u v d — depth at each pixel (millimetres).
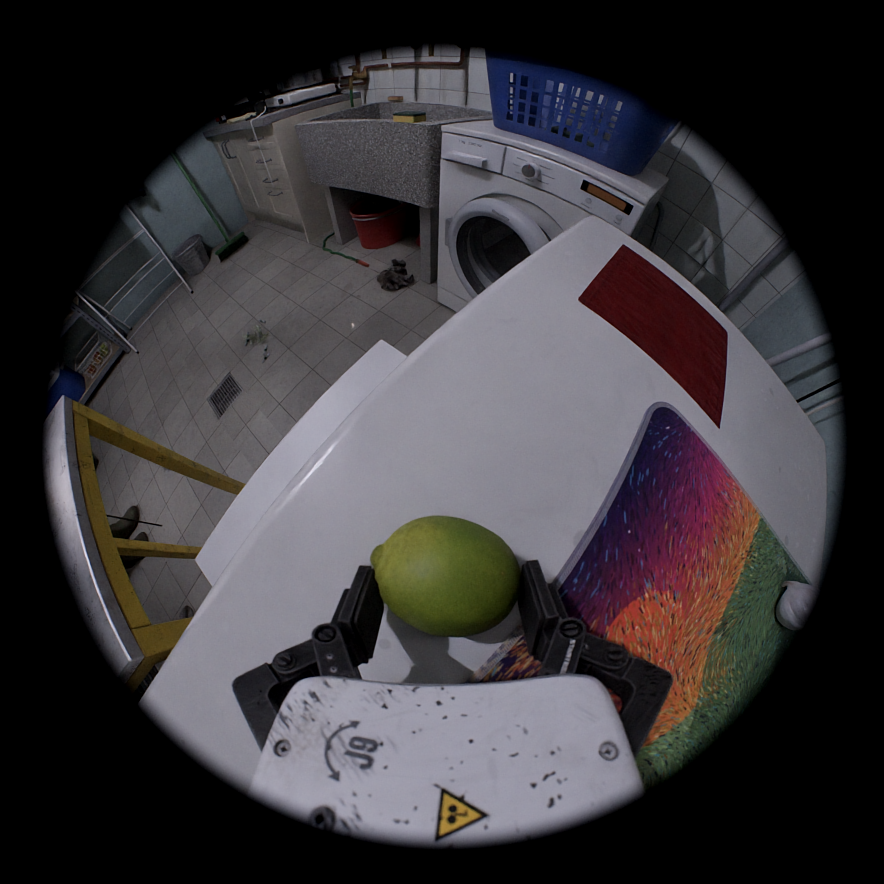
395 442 182
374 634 118
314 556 159
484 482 177
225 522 178
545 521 170
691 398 205
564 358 207
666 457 181
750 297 618
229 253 1470
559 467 181
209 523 939
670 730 109
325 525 165
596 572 156
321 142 712
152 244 1075
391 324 1242
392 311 1267
